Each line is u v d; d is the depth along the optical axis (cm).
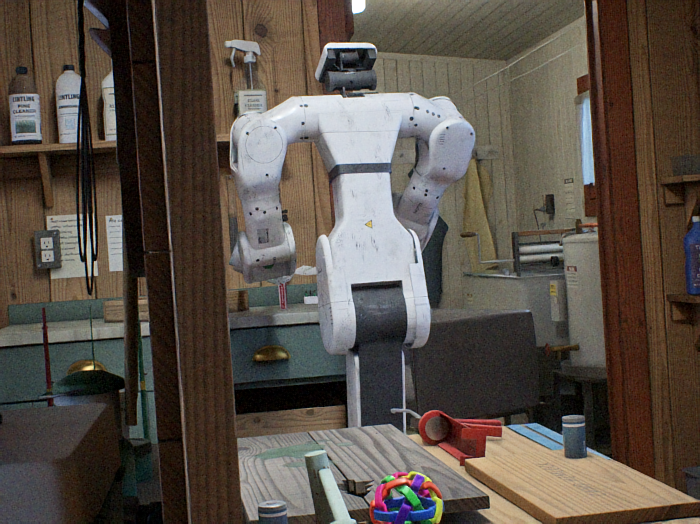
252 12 362.9
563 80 652.0
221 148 359.7
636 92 381.6
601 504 146.0
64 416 114.8
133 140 118.2
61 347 307.8
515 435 210.1
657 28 382.4
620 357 381.8
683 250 384.6
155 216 88.2
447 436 205.5
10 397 306.1
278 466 177.0
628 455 381.2
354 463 175.4
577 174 639.3
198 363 85.5
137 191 119.3
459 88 751.4
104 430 111.9
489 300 640.1
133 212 120.4
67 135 341.7
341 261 253.9
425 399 484.6
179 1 85.0
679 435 385.2
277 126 253.1
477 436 183.4
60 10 354.4
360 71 267.2
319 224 366.8
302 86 365.5
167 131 85.0
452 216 751.8
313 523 144.6
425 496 143.9
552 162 679.9
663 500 146.0
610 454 543.2
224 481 85.9
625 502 146.2
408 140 747.0
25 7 352.9
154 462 188.0
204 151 85.4
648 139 382.4
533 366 519.8
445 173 270.2
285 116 255.1
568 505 146.6
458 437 200.1
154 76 88.0
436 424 204.8
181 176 85.2
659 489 151.9
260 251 266.9
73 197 355.7
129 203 119.8
